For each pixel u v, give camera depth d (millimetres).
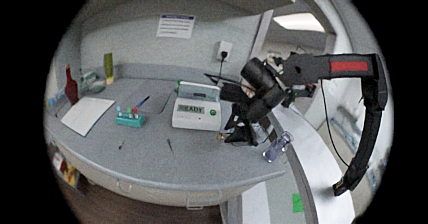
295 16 974
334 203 100
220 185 199
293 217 637
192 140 283
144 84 476
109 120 226
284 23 1482
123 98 337
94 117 194
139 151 201
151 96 399
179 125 292
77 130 118
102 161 129
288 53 2774
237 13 415
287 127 408
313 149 318
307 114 1103
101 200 313
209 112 322
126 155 177
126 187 255
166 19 374
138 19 315
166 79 588
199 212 679
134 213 439
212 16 417
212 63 601
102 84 371
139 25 344
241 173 233
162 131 276
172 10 348
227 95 205
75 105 162
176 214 604
